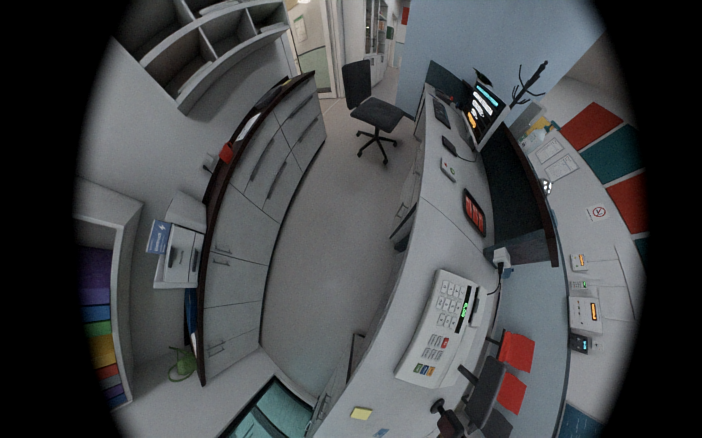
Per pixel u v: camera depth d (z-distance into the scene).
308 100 0.673
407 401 0.176
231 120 0.256
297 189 1.220
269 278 0.986
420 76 0.796
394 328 0.282
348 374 0.361
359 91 0.784
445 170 0.385
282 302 0.935
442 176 0.398
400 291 0.309
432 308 0.256
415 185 0.574
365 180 1.225
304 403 0.464
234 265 0.430
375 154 1.308
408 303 0.299
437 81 0.689
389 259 1.052
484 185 0.414
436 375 0.148
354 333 0.896
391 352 0.260
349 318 0.933
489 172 0.406
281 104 0.467
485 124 0.234
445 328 0.209
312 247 1.077
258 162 0.509
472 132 0.390
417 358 0.208
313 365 0.763
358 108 0.901
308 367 0.747
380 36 0.892
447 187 0.387
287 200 1.035
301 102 0.638
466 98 0.556
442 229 0.347
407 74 0.878
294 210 1.163
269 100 0.382
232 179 0.321
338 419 0.150
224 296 0.294
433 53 0.421
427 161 0.412
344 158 1.296
